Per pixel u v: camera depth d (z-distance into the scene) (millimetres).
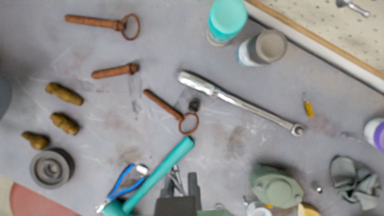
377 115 589
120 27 550
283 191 533
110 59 580
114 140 607
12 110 600
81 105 587
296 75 579
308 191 617
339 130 596
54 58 582
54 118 575
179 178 258
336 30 357
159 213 157
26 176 623
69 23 571
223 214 180
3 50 581
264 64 424
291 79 581
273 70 579
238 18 371
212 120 597
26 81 590
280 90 585
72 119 601
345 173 601
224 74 581
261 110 573
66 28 572
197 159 610
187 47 574
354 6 219
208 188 620
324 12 324
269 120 578
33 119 603
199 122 598
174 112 577
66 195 628
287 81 582
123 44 575
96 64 582
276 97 587
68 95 568
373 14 270
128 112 597
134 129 602
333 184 594
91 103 595
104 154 612
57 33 574
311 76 579
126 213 599
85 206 631
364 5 263
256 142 602
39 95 594
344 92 583
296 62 575
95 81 588
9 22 572
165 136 604
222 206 617
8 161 618
